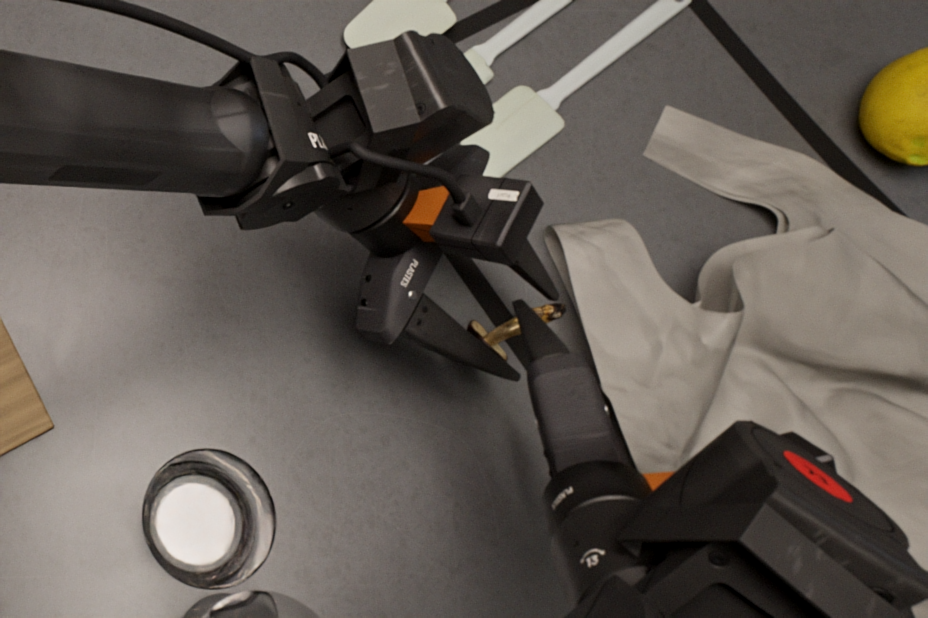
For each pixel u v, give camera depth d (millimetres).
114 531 661
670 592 370
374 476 678
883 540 353
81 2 381
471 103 491
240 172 445
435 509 671
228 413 690
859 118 756
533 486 678
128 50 787
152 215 740
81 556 656
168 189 432
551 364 478
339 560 659
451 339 600
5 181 360
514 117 762
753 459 372
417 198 556
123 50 787
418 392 698
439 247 580
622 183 756
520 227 503
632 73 789
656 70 790
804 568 341
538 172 758
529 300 723
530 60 791
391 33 782
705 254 738
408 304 571
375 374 702
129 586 650
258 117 447
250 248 732
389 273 570
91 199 743
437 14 785
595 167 760
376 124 472
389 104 475
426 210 541
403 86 478
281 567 656
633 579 399
